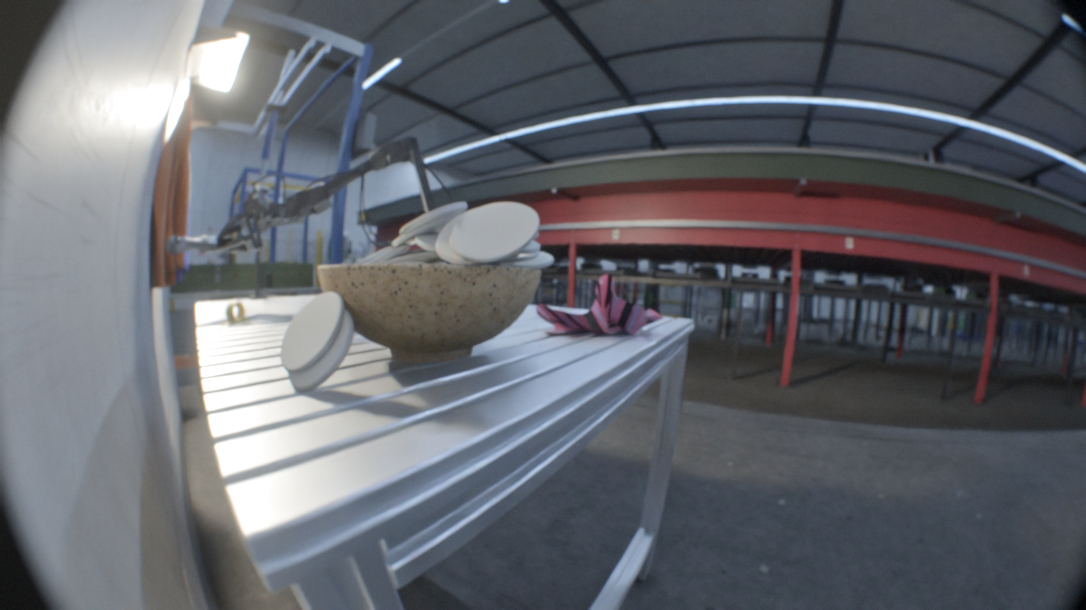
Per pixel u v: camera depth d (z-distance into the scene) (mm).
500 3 4468
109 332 244
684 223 2923
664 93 7409
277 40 3962
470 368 279
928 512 722
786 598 621
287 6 3164
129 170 286
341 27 4305
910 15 2156
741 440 1692
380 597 107
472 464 151
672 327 590
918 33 2402
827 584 619
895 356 3727
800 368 3267
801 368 3265
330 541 84
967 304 1620
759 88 6385
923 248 1842
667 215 3063
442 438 152
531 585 777
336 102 7268
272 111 2496
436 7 4377
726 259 4382
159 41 196
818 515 954
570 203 3592
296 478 97
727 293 5183
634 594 741
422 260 265
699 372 3173
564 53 6156
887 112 5265
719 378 2957
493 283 247
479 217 257
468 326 256
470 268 231
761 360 3690
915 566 516
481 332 273
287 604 498
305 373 189
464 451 148
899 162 1613
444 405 194
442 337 253
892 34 2838
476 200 3748
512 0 4404
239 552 587
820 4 3082
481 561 857
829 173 1963
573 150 12392
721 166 2401
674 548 923
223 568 496
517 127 10315
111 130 149
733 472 1370
